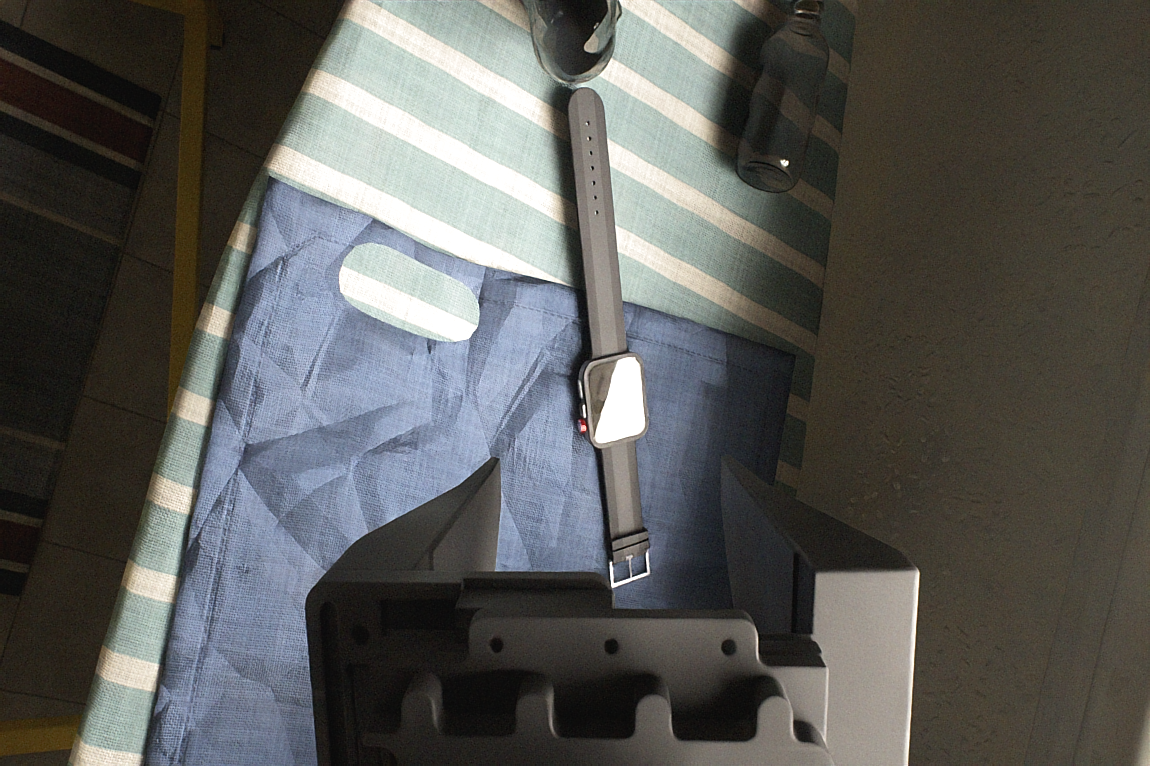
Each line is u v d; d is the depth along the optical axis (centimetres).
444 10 34.4
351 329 33.6
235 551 32.4
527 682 11.3
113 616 31.7
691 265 40.1
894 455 43.5
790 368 42.5
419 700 11.1
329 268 33.2
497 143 35.8
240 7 110.2
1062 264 36.4
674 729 11.1
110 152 105.1
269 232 32.0
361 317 33.9
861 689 13.1
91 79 103.8
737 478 18.3
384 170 33.9
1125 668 25.9
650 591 40.2
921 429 42.1
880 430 45.1
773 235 41.9
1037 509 34.3
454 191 35.2
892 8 55.6
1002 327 38.7
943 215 44.9
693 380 40.2
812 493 49.6
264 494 32.7
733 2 39.9
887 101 53.1
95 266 105.4
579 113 35.5
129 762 31.8
